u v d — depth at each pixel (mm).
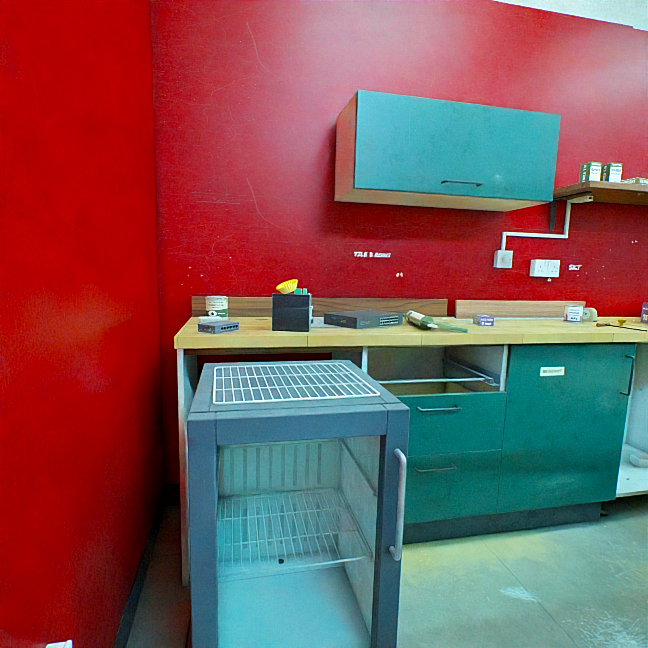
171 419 1863
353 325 1527
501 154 1680
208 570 860
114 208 1120
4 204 582
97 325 976
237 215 1800
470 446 1603
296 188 1838
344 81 1817
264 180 1804
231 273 1829
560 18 1989
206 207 1769
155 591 1409
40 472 686
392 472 921
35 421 670
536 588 1466
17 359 615
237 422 829
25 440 638
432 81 1900
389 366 1992
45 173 709
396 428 907
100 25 1007
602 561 1613
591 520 1870
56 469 748
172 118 1693
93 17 957
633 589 1472
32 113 664
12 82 604
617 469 1777
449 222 2015
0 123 572
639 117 2158
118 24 1166
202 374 1150
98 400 981
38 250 682
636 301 2320
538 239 2132
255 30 1713
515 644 1242
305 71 1777
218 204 1777
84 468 888
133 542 1316
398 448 915
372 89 1848
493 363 1660
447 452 1584
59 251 765
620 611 1374
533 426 1653
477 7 1897
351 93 1831
